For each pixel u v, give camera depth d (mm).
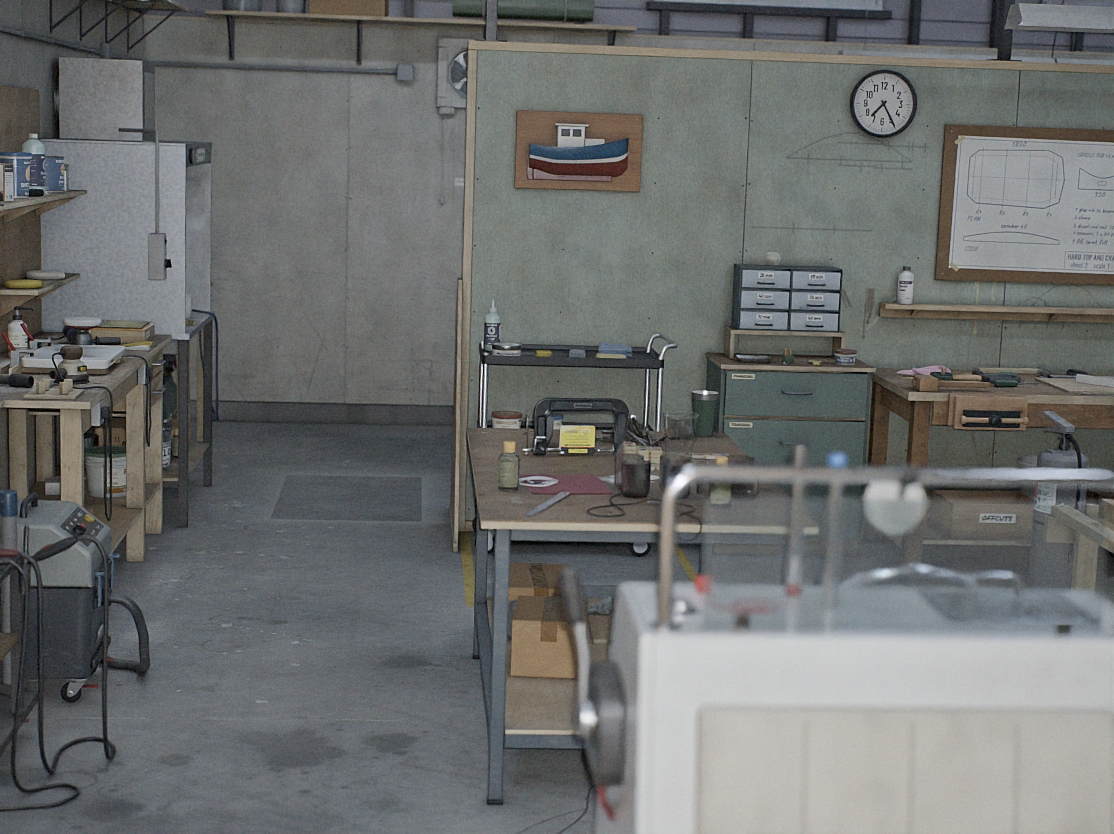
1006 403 7454
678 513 4935
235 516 8445
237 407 11134
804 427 7910
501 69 7988
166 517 8373
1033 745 2621
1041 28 7653
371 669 6133
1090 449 8464
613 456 5778
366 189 10986
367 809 4873
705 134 8101
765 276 8033
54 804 4806
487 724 5053
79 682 5653
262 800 4911
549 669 5387
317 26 10816
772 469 2637
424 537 8144
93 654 5706
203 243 8958
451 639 6527
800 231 8201
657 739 2609
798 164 8153
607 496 5134
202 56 10791
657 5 10961
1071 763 2625
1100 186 8259
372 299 11092
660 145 8093
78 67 8128
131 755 5224
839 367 7869
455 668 6177
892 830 2603
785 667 2625
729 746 2585
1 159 6798
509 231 8100
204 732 5442
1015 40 11248
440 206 11036
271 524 8302
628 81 8038
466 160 8036
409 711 5704
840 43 11069
